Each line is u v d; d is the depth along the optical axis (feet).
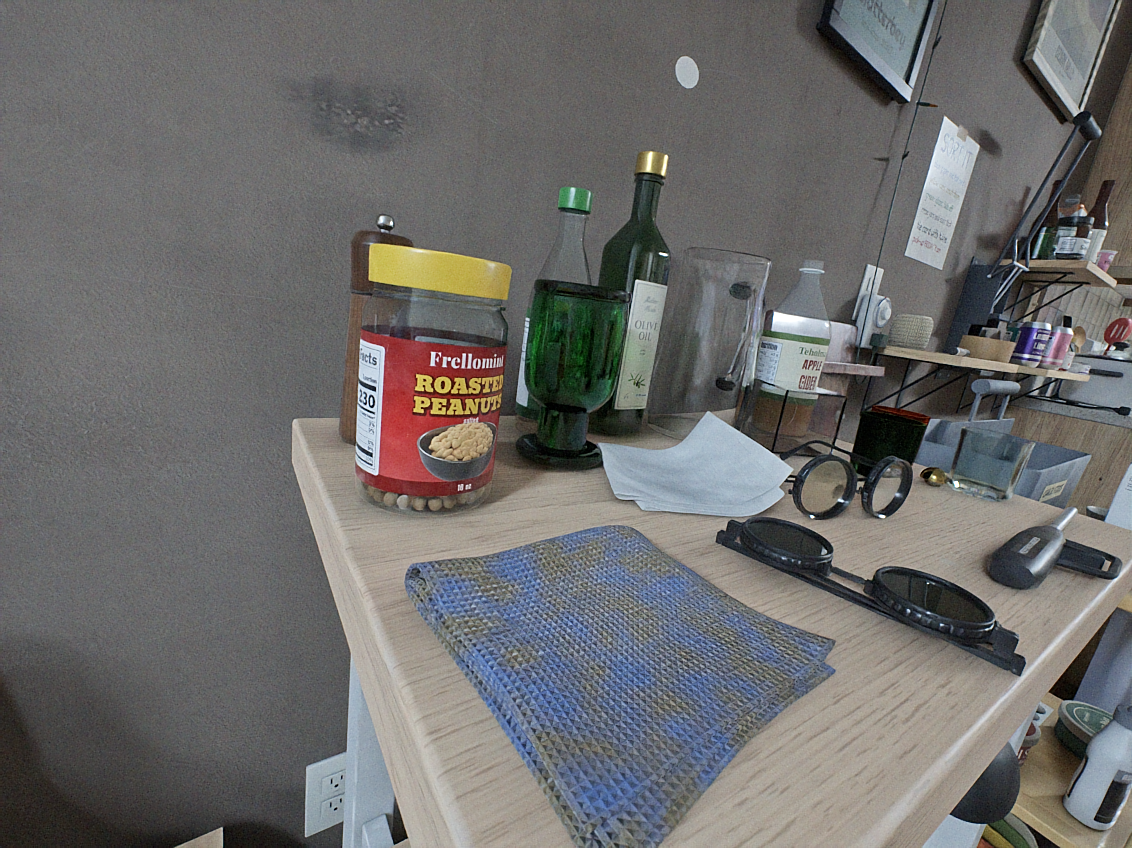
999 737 0.722
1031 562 1.010
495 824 0.427
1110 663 3.223
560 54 1.814
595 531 0.911
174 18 1.249
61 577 1.426
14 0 1.105
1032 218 4.771
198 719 1.744
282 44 1.377
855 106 2.833
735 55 2.259
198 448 1.525
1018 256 4.254
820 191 2.866
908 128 3.189
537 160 1.875
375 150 1.571
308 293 1.576
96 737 1.585
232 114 1.359
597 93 1.936
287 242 1.508
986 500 1.651
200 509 1.573
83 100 1.201
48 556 1.397
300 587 1.817
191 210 1.366
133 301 1.351
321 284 1.589
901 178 3.303
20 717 1.462
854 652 0.737
